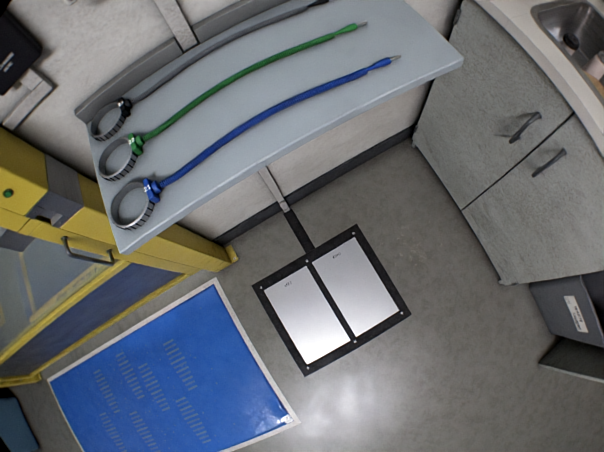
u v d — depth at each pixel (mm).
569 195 592
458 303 1206
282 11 421
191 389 1201
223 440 1147
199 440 1150
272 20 410
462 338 1176
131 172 383
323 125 376
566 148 536
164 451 1142
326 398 1168
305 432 1142
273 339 1229
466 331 1180
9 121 292
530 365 1120
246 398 1183
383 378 1170
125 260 764
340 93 383
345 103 380
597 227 536
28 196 349
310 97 385
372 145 1239
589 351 871
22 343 759
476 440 1073
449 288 1220
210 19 393
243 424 1160
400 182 1318
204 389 1199
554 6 466
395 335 1201
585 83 424
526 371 1117
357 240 1279
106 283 846
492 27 536
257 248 1304
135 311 1284
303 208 1323
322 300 1242
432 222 1277
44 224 443
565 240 671
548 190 660
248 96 392
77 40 292
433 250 1255
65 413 1189
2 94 244
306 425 1149
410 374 1164
